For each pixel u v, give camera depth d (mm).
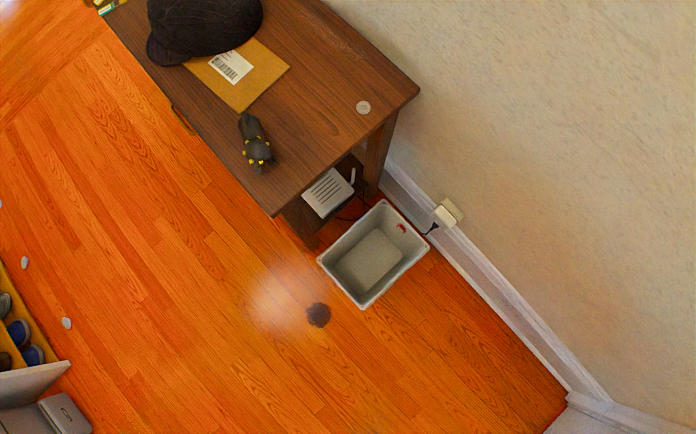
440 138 896
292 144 703
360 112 713
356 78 728
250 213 1495
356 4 743
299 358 1399
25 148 1550
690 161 382
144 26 754
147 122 1566
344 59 735
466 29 557
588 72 431
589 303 841
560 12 401
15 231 1479
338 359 1399
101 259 1460
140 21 757
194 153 1539
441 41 628
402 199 1426
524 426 1346
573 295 884
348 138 706
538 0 414
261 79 722
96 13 1680
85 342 1398
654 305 623
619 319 767
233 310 1430
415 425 1353
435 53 668
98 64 1623
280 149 702
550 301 1026
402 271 1176
